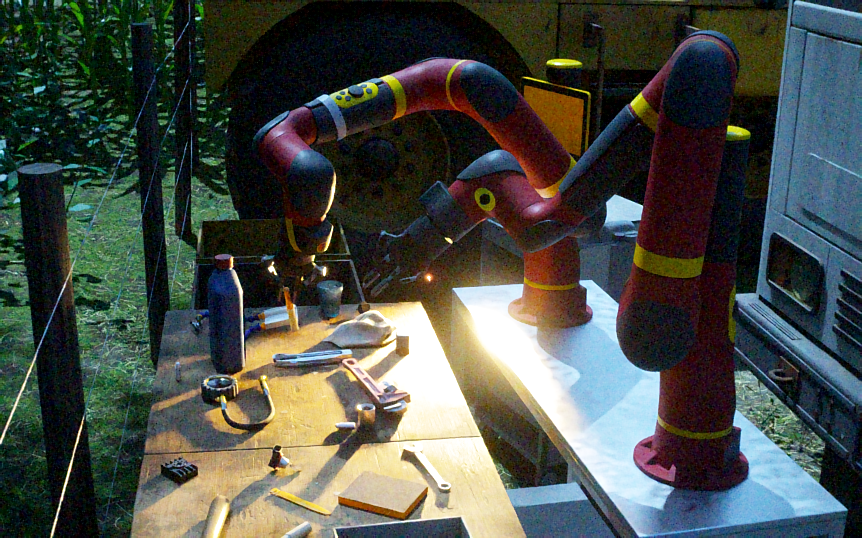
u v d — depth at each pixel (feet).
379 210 16.607
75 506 7.000
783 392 10.550
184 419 6.895
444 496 6.087
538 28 15.454
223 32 14.759
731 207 6.023
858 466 9.224
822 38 9.999
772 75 16.286
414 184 16.570
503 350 8.244
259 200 15.709
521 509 9.348
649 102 5.880
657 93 5.852
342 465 6.392
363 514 5.888
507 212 6.343
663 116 5.389
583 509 9.367
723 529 5.971
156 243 14.181
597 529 9.070
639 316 5.640
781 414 13.634
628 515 6.056
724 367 6.315
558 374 7.849
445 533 5.588
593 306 9.178
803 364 10.133
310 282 7.306
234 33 14.788
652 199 5.482
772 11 16.012
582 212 6.163
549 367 7.963
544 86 8.487
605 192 6.097
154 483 6.134
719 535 5.987
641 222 5.588
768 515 6.076
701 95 5.269
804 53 10.365
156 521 5.761
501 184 6.365
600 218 7.967
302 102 15.382
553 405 7.366
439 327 16.169
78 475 6.948
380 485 6.100
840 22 9.678
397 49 15.354
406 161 16.439
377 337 8.084
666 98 5.362
